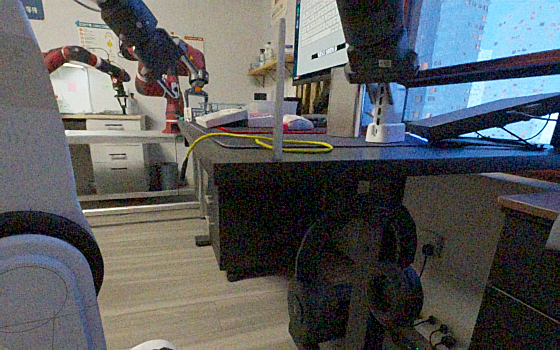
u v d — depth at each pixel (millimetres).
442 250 1123
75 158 2910
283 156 383
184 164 518
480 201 971
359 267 711
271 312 1228
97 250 327
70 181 307
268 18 2809
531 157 460
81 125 2844
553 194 388
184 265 1583
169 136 2000
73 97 2761
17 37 239
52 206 303
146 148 2950
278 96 334
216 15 2909
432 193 1150
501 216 912
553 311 333
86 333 311
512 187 859
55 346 294
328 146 474
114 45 2736
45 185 295
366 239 678
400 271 422
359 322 726
